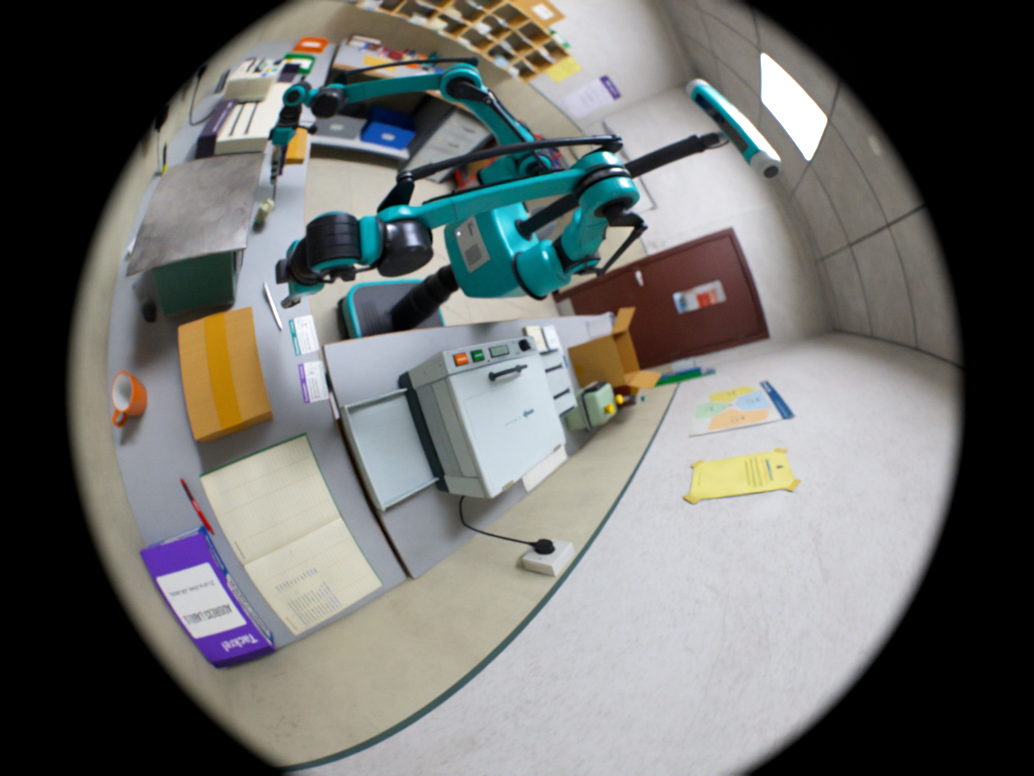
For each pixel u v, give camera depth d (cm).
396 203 31.0
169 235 13.8
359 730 13.2
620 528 60.6
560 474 108.3
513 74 117.6
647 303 243.5
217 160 17.4
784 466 48.2
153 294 20.4
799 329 153.7
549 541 56.3
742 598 25.2
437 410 61.3
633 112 178.0
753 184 139.9
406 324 126.7
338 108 32.1
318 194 121.4
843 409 48.8
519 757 11.6
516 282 80.8
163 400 24.3
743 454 65.5
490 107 42.3
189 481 26.9
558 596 44.8
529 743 14.0
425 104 143.6
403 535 62.0
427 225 34.4
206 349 28.7
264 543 36.7
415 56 84.4
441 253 194.8
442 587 55.6
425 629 41.2
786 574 23.1
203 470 30.5
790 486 40.8
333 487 53.9
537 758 11.1
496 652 33.4
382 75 70.9
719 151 146.5
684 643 23.5
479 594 50.9
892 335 43.6
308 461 50.0
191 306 29.3
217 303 35.4
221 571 23.8
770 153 26.7
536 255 70.9
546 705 20.6
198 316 32.7
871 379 46.4
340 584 46.5
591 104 177.1
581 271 70.2
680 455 84.9
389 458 62.3
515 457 64.7
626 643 28.4
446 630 40.6
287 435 48.3
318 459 52.8
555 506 83.6
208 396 28.6
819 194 70.9
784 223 134.5
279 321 49.2
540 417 74.6
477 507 81.4
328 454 54.9
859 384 51.3
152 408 21.3
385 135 129.7
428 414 64.1
